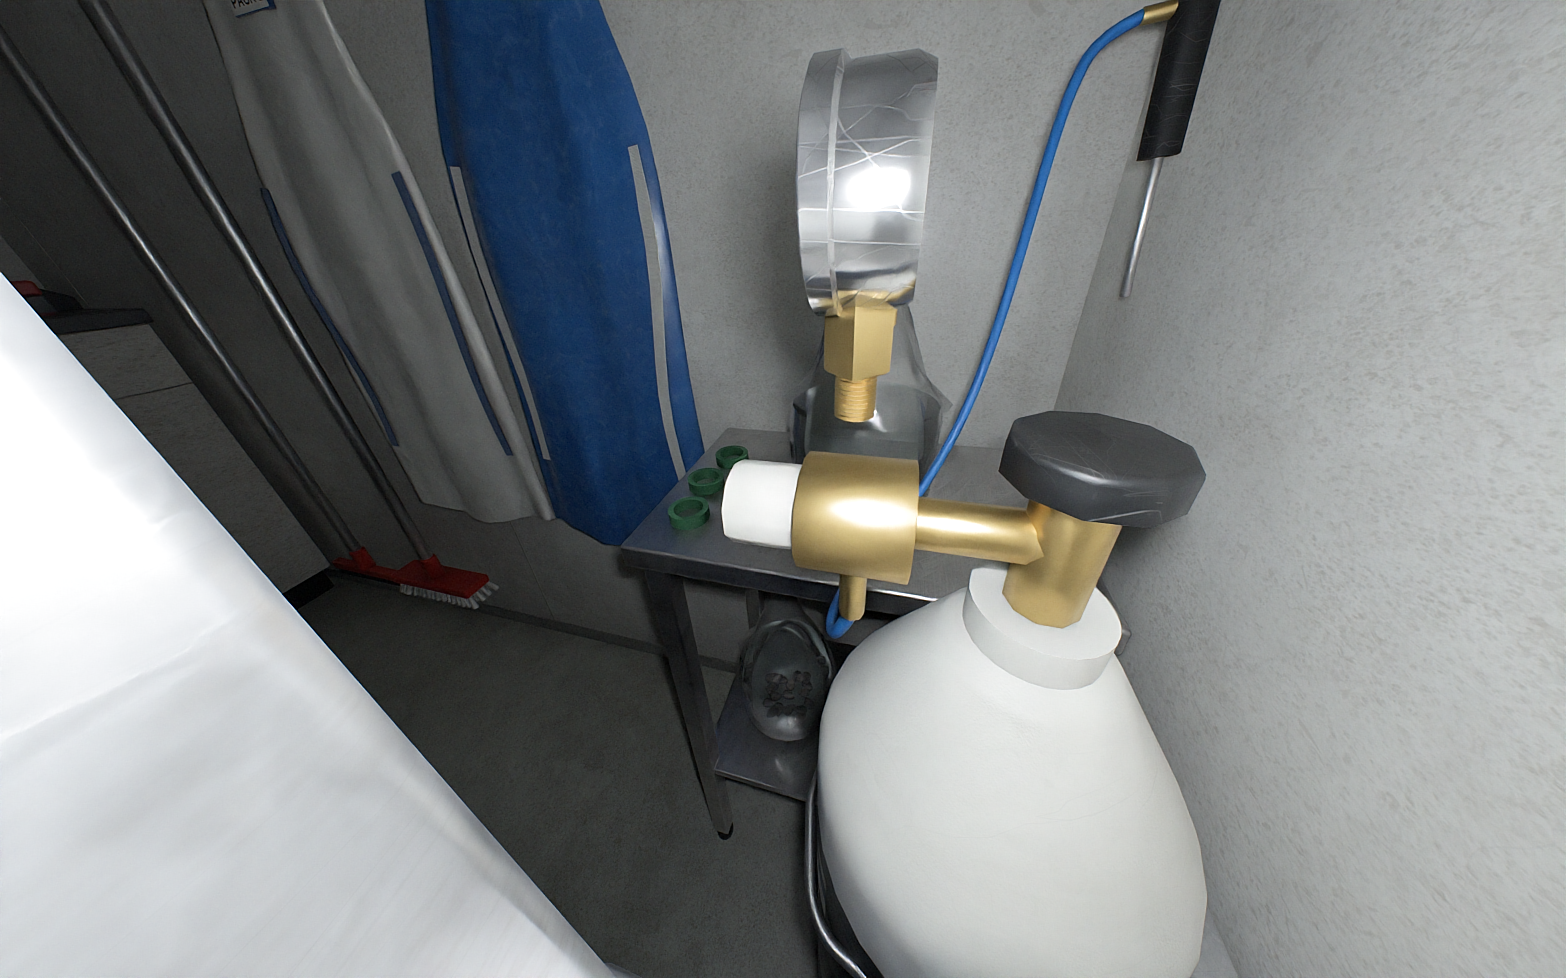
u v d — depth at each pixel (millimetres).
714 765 680
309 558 1349
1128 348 402
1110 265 452
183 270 940
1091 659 162
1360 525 193
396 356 779
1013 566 181
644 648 1176
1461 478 161
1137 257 341
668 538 457
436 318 724
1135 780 172
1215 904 251
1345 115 218
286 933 51
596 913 727
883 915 197
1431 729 163
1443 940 154
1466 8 173
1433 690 163
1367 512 191
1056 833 166
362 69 619
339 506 1263
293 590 1370
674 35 500
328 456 1147
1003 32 426
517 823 845
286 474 1257
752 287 618
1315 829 200
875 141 78
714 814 760
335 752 54
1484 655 150
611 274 588
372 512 1227
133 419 1012
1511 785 141
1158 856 172
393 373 815
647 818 843
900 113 76
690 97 525
